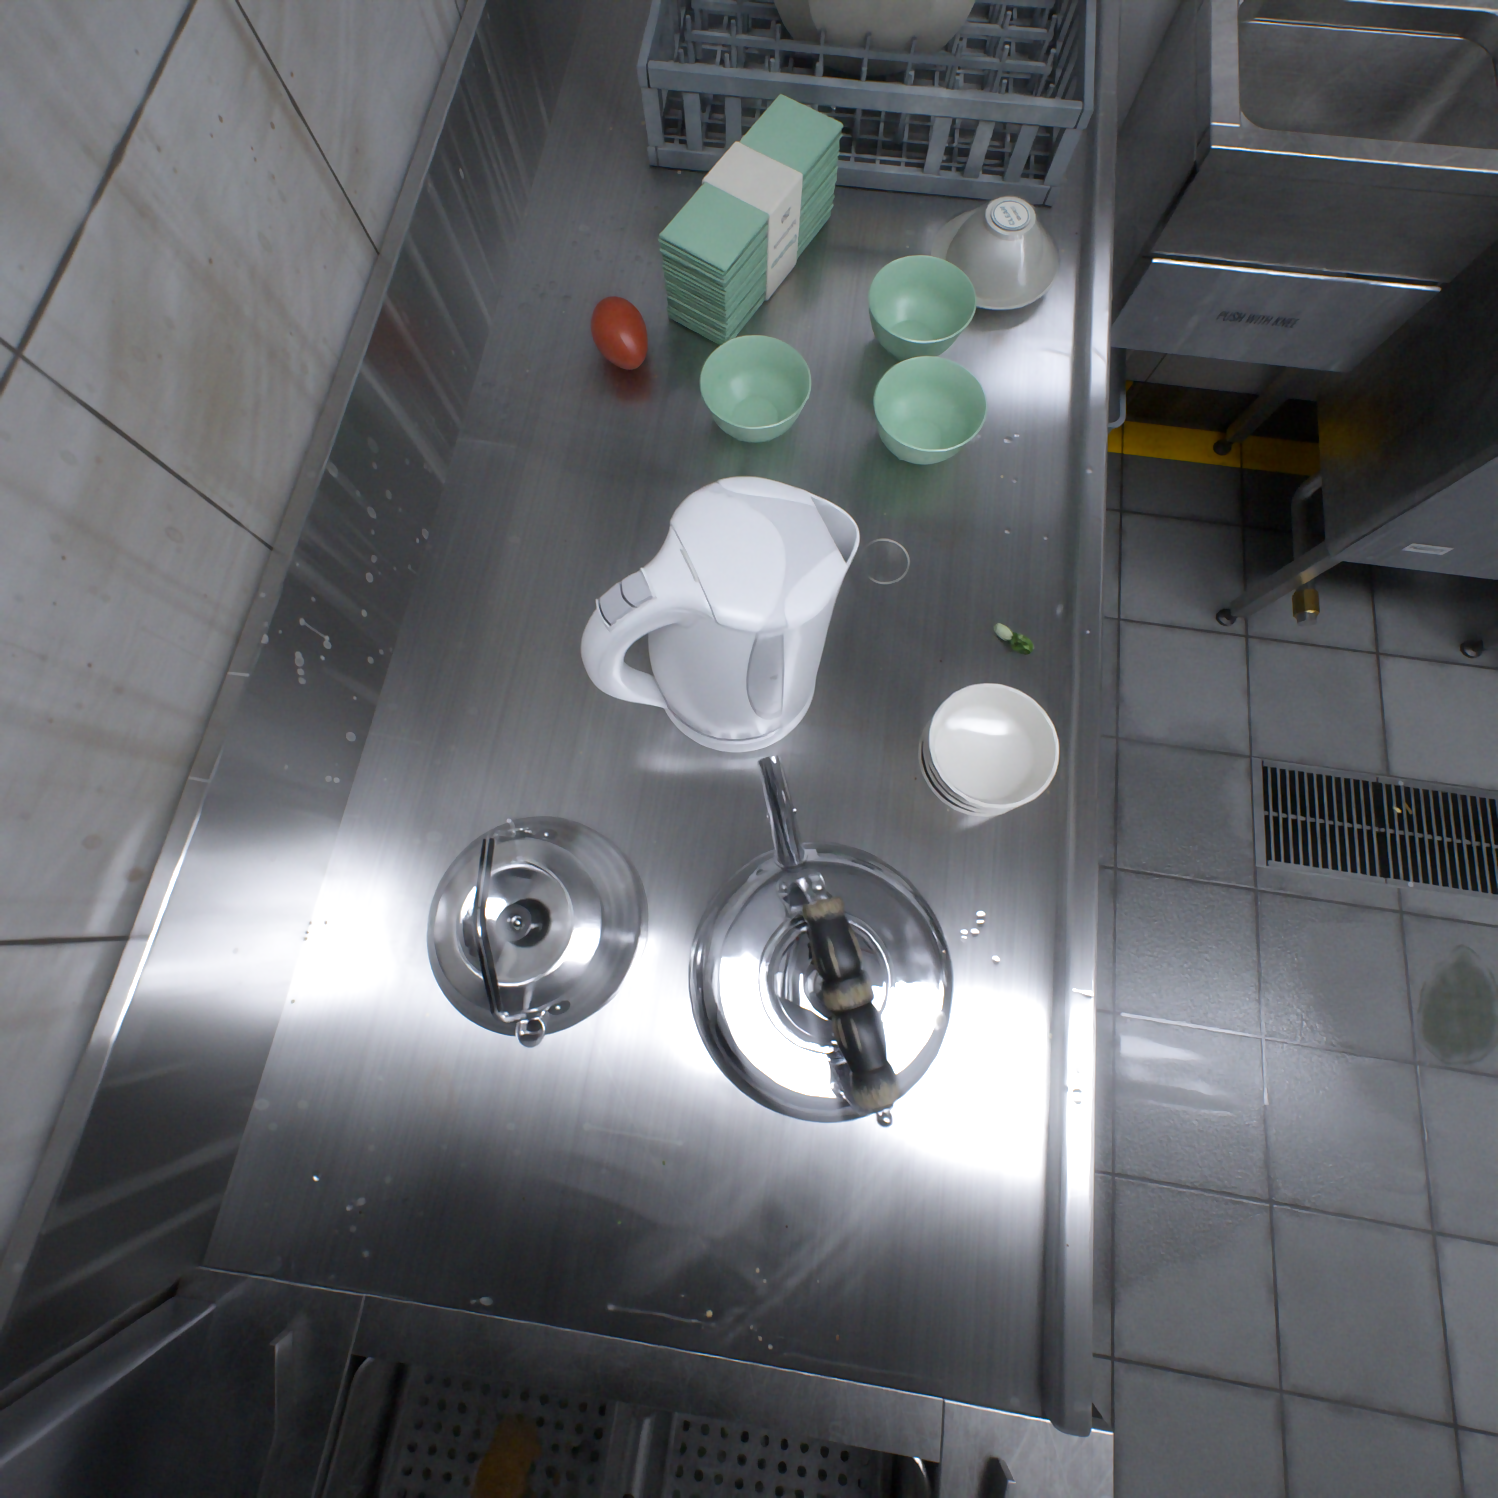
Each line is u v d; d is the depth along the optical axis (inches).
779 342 27.55
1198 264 39.70
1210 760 60.26
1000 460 28.78
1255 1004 55.14
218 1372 20.68
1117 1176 52.01
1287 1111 53.17
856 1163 22.07
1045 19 32.47
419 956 23.68
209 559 18.86
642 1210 21.73
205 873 19.13
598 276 31.23
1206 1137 52.70
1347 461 50.13
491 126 28.31
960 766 23.08
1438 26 37.40
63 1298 16.92
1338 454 51.08
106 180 15.04
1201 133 35.38
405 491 25.85
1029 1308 21.08
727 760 25.46
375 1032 23.06
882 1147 22.18
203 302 17.65
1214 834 58.60
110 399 15.71
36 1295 16.23
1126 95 44.93
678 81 29.42
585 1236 21.55
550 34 32.33
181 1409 20.25
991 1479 20.03
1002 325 30.55
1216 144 34.30
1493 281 41.35
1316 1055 54.19
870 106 29.35
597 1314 21.03
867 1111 15.04
